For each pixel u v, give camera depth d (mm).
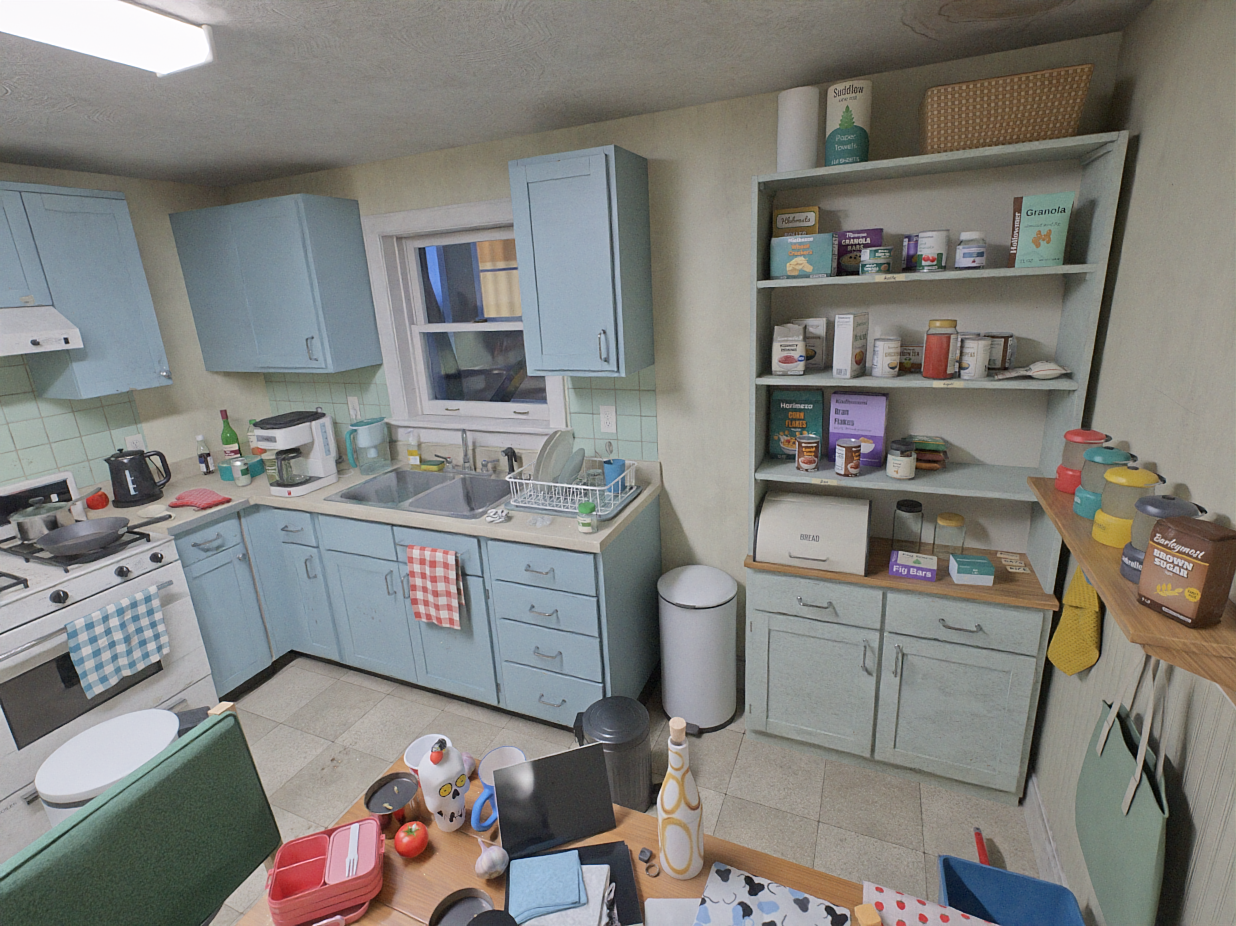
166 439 2865
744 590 2471
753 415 1949
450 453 2883
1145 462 1279
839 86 1693
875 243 1835
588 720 2000
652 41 1469
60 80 1500
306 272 2533
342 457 3097
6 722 1862
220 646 2557
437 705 2592
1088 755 1288
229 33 1291
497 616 2277
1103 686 1418
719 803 2033
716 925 933
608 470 2298
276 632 2812
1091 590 1437
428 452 2938
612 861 1035
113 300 2366
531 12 1274
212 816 1189
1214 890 941
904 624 1891
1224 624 885
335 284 2636
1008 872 1447
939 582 1839
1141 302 1352
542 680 2247
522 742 2355
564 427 2586
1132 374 1374
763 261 1915
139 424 2753
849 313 1815
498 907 983
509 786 1083
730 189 2073
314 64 1491
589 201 1961
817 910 948
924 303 1909
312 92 1695
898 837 1877
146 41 1157
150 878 1082
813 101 1730
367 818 1080
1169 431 1184
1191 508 950
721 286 2174
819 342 1985
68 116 1781
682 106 2050
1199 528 866
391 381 2918
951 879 1505
